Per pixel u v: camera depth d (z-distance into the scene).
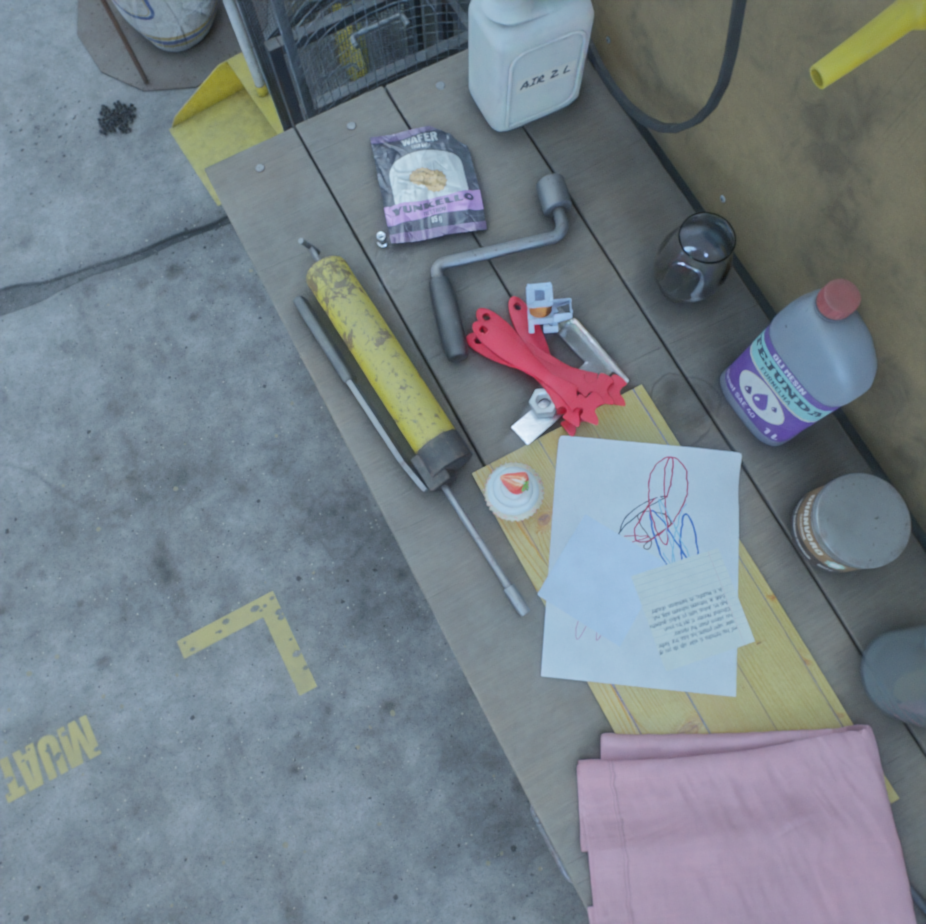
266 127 1.908
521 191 0.957
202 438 1.717
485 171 0.965
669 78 0.875
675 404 0.887
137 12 1.820
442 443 0.820
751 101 0.764
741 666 0.811
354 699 1.576
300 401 1.735
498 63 0.852
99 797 1.535
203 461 1.703
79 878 1.499
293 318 0.919
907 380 0.751
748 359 0.798
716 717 0.799
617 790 0.776
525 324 0.903
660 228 0.942
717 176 0.884
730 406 0.885
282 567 1.644
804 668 0.810
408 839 1.510
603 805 0.775
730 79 0.777
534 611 0.831
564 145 0.973
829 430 0.877
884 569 0.837
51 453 1.712
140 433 1.721
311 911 1.479
